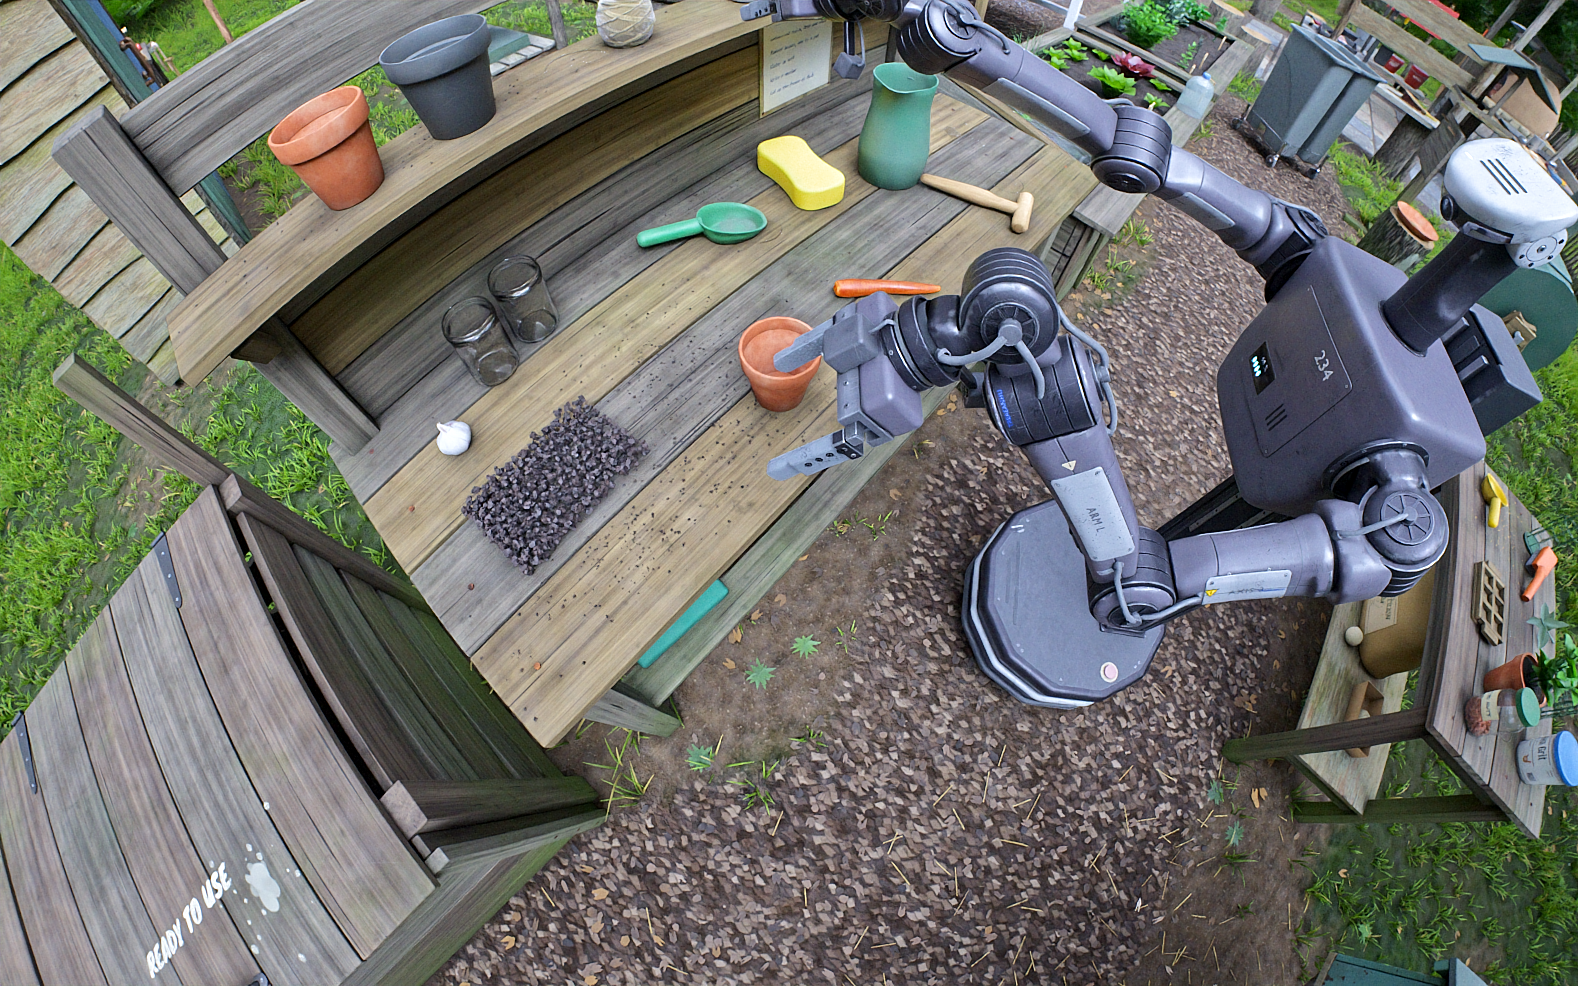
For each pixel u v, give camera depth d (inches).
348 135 15.25
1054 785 52.44
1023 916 46.82
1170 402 73.29
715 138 37.24
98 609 55.74
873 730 55.14
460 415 30.58
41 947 15.53
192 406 71.67
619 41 22.15
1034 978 43.91
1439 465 15.54
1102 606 21.15
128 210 12.47
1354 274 17.64
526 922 45.88
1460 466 15.08
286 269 16.38
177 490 63.14
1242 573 18.50
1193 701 55.63
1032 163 42.02
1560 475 72.02
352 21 15.65
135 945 17.10
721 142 37.97
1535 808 22.54
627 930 46.24
